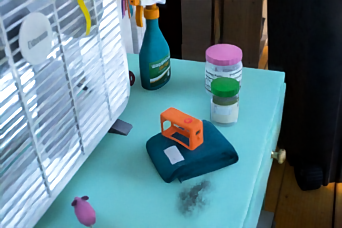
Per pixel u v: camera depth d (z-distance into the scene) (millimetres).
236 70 898
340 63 1351
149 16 897
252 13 2257
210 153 724
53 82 640
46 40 599
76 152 734
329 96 1417
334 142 1539
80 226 660
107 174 754
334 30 1290
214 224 650
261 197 834
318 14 1290
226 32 2369
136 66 1079
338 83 1391
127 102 903
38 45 583
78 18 673
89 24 686
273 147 936
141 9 867
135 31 1294
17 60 590
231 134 830
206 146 738
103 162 782
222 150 727
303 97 1493
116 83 900
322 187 1697
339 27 1283
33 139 612
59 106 722
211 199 692
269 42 1761
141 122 878
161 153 741
